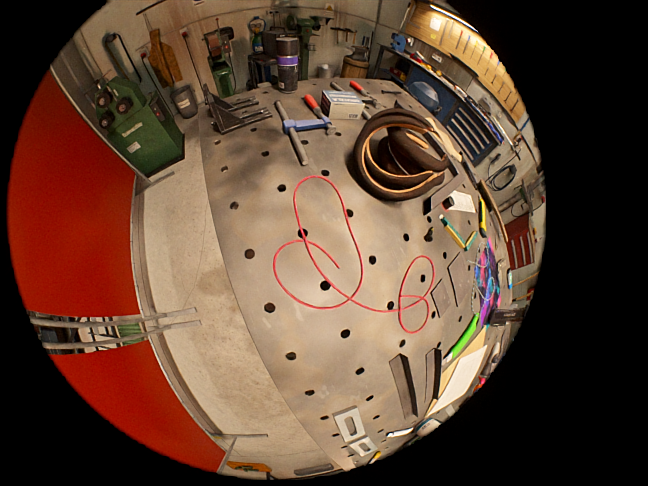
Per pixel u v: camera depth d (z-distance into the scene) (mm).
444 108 911
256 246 284
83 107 638
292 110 428
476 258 211
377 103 413
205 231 1199
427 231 267
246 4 814
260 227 297
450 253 238
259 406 621
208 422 481
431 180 212
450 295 199
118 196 863
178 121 1850
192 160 1499
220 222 305
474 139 699
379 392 141
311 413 140
